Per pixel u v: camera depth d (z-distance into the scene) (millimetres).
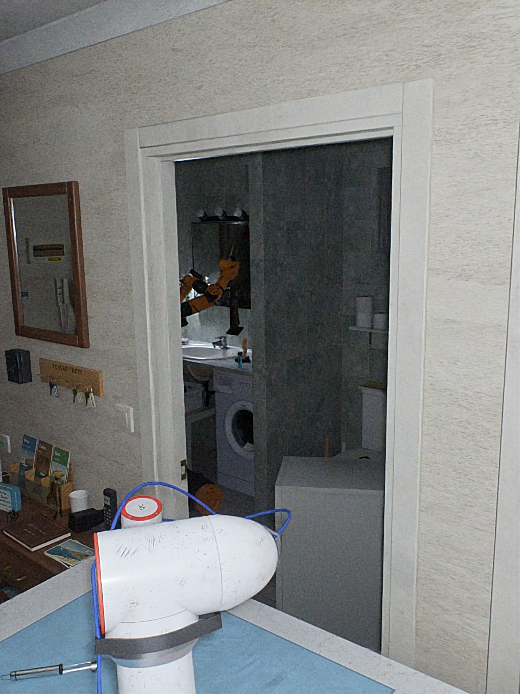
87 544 2079
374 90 1334
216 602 750
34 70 2134
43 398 2436
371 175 3911
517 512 1293
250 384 4115
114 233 1995
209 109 1658
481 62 1199
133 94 1837
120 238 1980
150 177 1855
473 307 1284
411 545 1453
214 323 5000
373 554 2626
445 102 1255
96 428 2234
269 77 1519
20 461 2547
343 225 4096
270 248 3553
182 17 1668
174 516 2086
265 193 3467
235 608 1631
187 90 1698
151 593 719
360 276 4075
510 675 1360
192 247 4976
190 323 5179
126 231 1956
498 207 1221
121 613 712
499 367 1269
